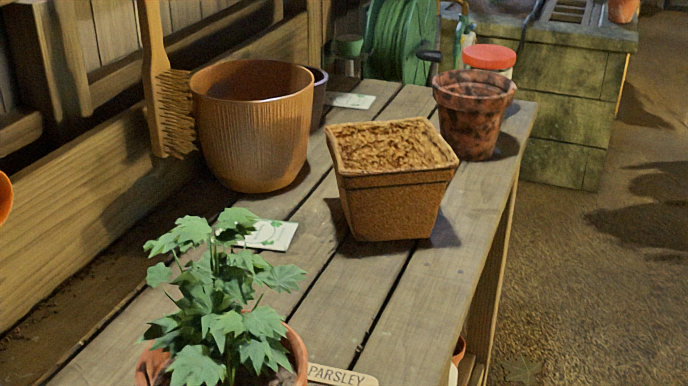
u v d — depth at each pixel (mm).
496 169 1143
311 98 1031
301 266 896
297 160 1053
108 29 1059
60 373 721
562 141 2777
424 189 900
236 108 957
